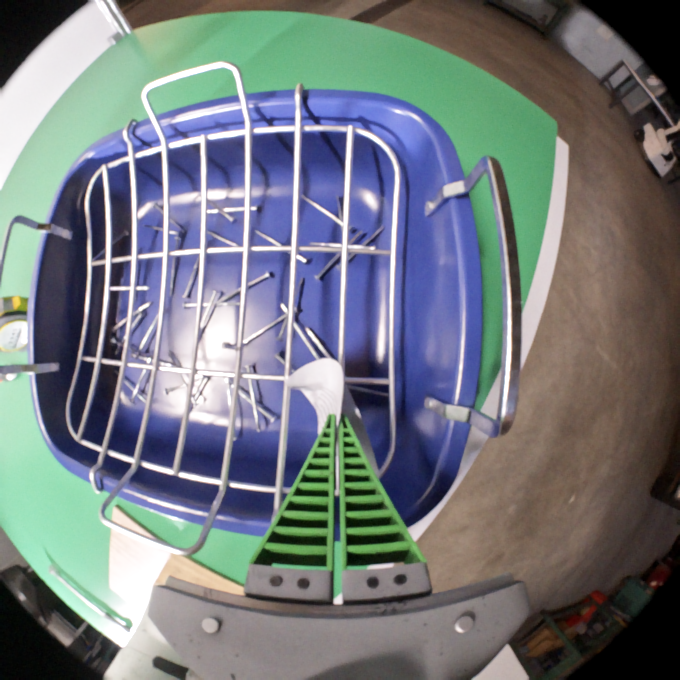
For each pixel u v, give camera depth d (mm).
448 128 252
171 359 235
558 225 257
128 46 245
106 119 242
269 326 237
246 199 183
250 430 239
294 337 243
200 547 101
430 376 175
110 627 220
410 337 218
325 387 198
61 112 239
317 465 122
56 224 145
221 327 242
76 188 154
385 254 202
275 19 252
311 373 189
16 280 235
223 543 239
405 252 226
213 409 241
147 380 239
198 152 188
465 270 142
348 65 251
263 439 235
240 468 198
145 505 135
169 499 139
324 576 64
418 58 254
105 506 103
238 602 54
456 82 255
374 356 244
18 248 235
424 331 192
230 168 219
